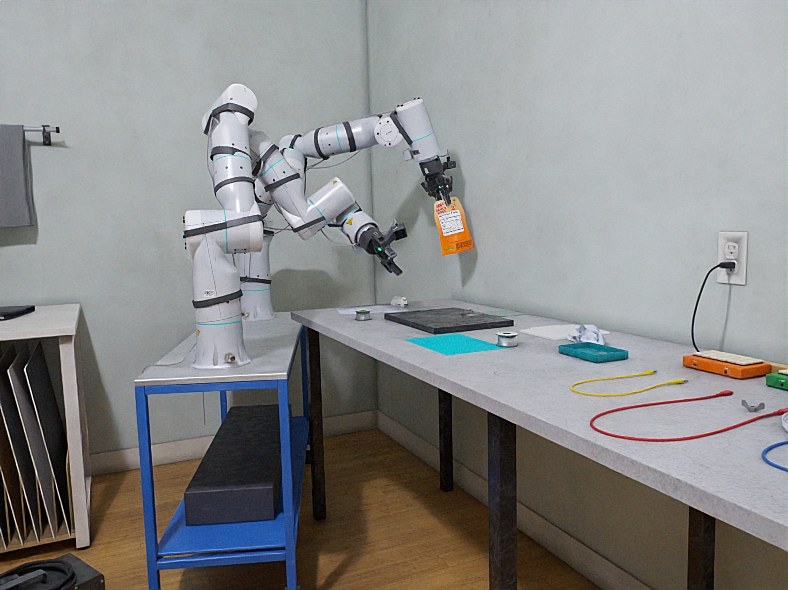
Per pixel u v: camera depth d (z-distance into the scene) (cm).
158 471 287.0
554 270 198.4
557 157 193.4
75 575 144.7
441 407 253.7
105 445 285.8
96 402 282.6
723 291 145.2
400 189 294.3
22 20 258.0
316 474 233.4
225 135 181.1
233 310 175.6
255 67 296.2
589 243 183.4
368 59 316.8
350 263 324.5
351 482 268.8
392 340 169.7
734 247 141.4
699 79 147.1
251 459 208.9
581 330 159.5
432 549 212.7
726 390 111.7
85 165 271.8
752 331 139.5
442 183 226.0
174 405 296.1
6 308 240.0
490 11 219.7
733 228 141.9
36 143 263.9
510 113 213.3
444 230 230.6
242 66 293.8
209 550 172.1
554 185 195.5
